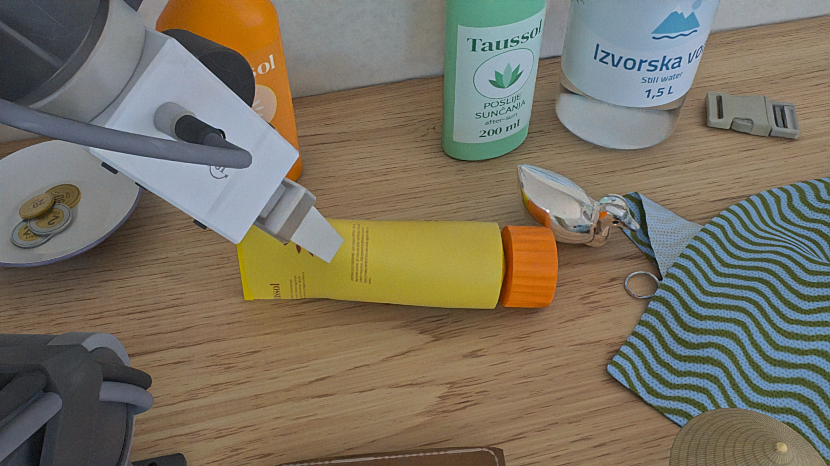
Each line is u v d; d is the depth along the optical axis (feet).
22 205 1.478
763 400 1.201
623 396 1.220
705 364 1.239
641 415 1.196
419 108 1.740
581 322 1.321
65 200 1.490
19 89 0.716
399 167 1.601
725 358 1.237
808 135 1.666
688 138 1.661
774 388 1.208
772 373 1.217
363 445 1.164
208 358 1.274
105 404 0.753
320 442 1.167
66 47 0.713
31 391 0.567
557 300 1.355
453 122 1.538
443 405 1.210
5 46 0.677
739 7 1.930
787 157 1.616
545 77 1.820
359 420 1.193
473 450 1.093
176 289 1.377
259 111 1.379
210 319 1.330
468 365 1.262
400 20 1.707
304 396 1.223
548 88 1.790
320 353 1.280
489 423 1.188
